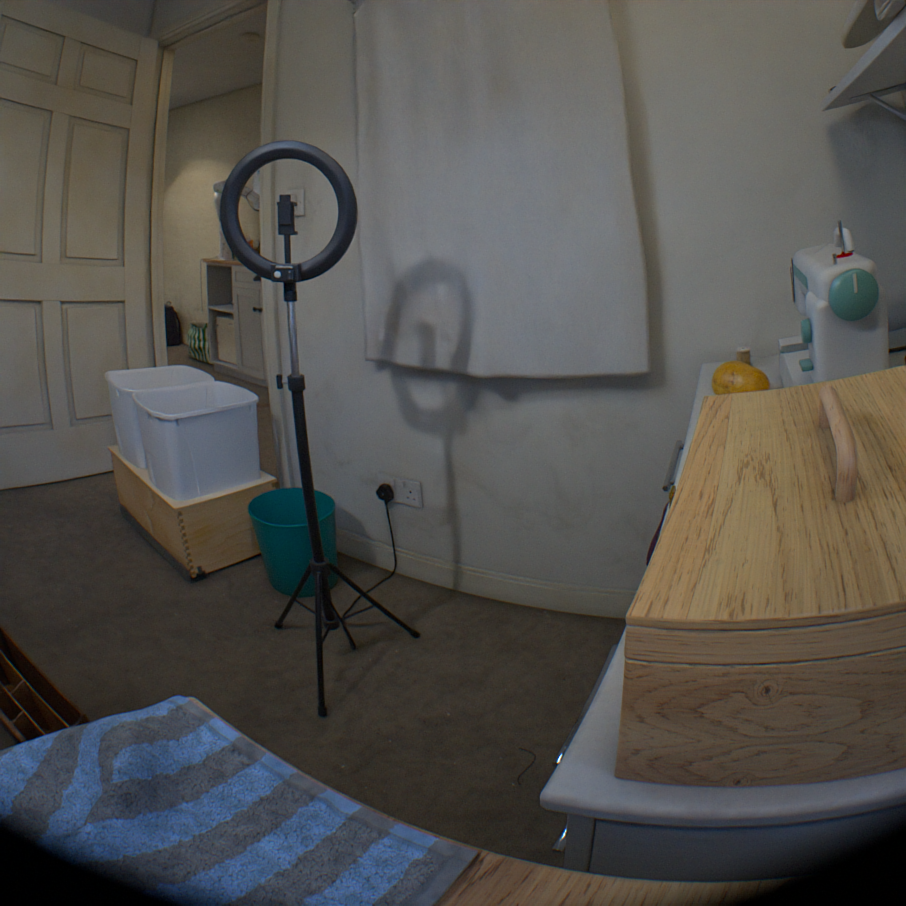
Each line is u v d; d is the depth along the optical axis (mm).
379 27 1483
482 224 1154
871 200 797
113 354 1596
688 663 99
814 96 917
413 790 224
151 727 76
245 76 4040
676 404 869
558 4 1231
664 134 1065
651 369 923
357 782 234
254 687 456
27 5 1639
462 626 735
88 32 1896
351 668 567
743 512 180
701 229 967
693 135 1032
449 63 1339
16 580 528
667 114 1074
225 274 3534
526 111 1186
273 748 289
